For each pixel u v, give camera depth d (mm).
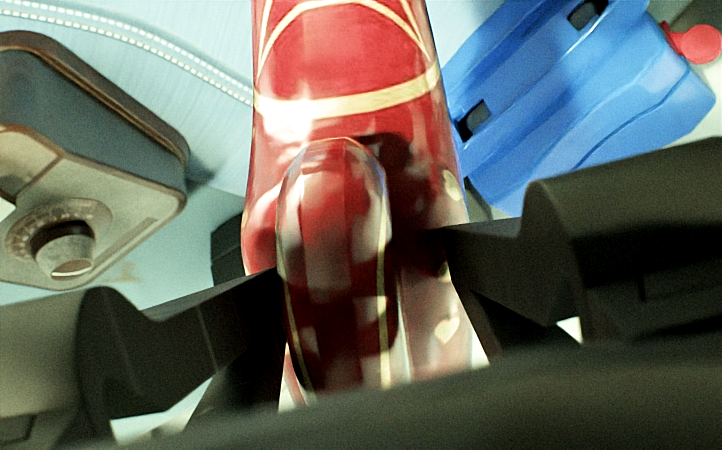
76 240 370
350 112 161
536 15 384
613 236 72
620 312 65
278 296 147
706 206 72
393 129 158
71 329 76
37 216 360
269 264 150
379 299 121
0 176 335
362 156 131
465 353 164
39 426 71
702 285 66
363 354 120
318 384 123
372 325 120
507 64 390
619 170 76
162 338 95
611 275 72
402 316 128
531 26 387
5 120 320
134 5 365
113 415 91
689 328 60
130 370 85
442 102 171
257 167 163
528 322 123
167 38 382
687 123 370
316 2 166
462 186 159
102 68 382
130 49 380
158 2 367
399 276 133
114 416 91
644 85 344
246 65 405
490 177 383
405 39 169
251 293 132
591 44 356
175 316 100
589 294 70
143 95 400
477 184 388
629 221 72
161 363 93
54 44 362
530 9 382
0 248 372
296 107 165
